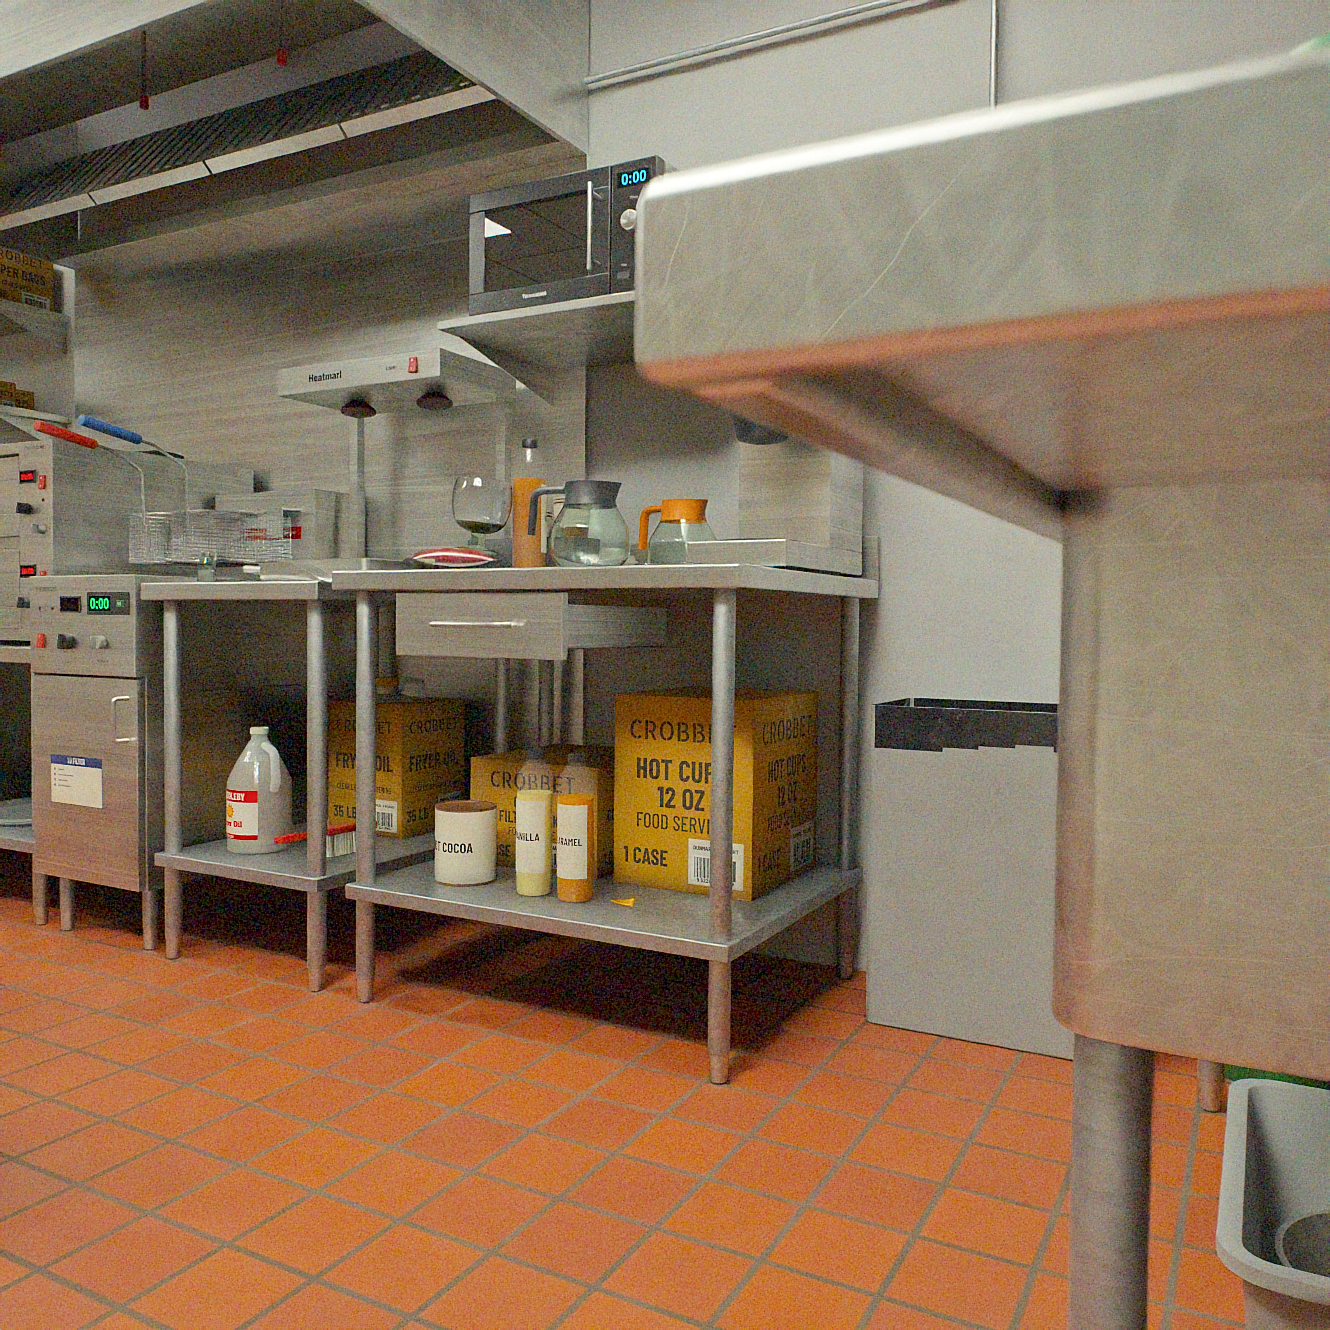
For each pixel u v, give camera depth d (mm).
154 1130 1746
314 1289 1336
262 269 3438
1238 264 191
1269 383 314
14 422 3774
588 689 2926
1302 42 2125
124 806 2643
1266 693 525
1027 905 2090
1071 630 575
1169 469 487
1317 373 301
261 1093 1885
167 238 3541
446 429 3110
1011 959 2107
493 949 2724
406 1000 2353
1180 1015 546
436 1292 1333
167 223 3498
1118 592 555
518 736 3016
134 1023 2204
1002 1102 1880
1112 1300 583
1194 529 538
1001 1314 1301
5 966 2554
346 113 2881
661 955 2689
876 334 223
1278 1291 1073
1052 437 408
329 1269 1377
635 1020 2249
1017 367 298
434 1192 1565
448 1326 1269
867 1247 1438
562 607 2047
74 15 2365
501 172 2993
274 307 3417
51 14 2402
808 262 229
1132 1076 579
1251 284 191
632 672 2861
